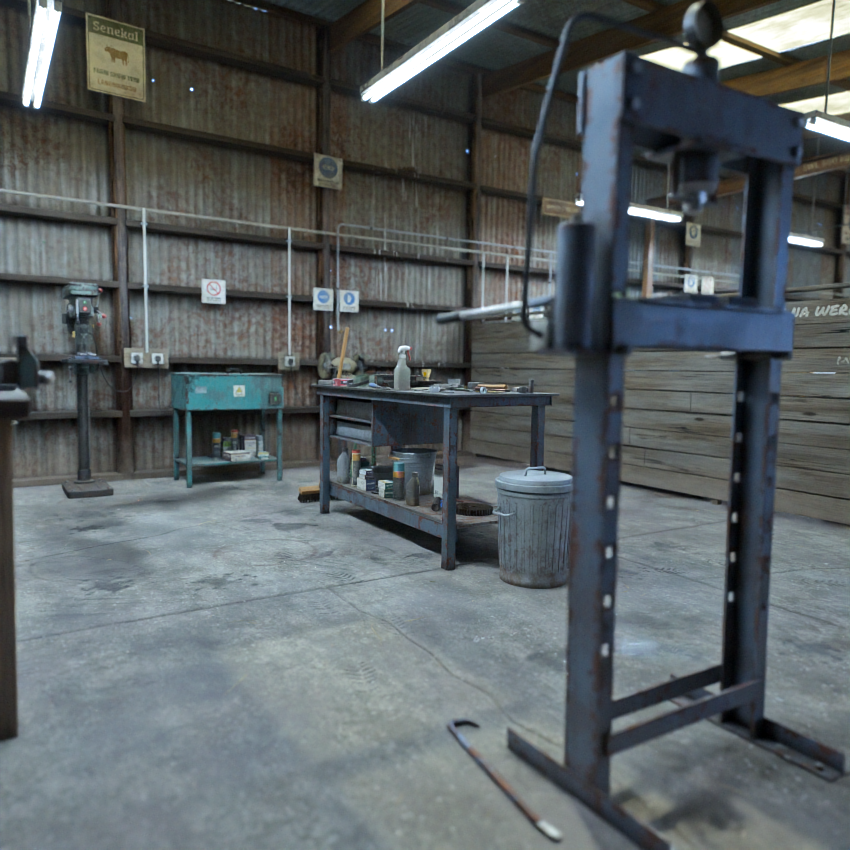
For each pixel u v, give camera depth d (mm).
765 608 1861
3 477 1779
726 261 10012
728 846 1462
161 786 1632
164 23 5868
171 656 2342
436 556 3604
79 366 5191
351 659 2331
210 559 3495
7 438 1777
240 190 6294
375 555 3605
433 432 4282
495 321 7377
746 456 1898
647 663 2342
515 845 1447
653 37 1543
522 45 6777
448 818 1528
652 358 5533
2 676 1813
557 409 6465
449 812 1548
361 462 4651
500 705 2036
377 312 7104
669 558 3644
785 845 1471
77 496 5007
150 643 2448
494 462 7196
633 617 2770
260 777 1668
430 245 7190
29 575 3210
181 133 5845
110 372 5827
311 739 1836
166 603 2852
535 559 3087
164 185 5942
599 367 1506
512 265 7785
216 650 2393
